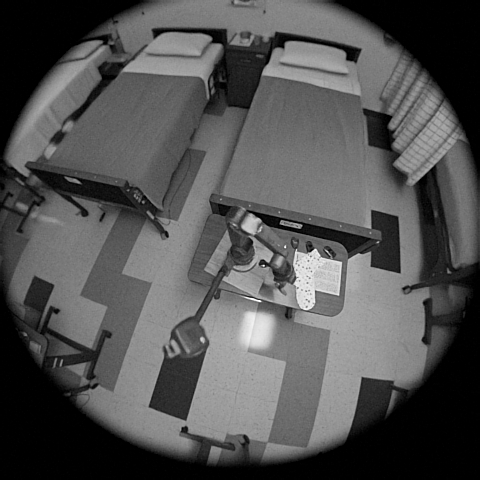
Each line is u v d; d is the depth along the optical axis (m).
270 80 1.791
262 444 1.295
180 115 1.672
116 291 1.762
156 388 1.461
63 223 2.035
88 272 1.828
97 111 1.690
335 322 1.649
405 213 2.049
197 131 2.524
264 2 1.801
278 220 1.157
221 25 2.119
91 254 1.899
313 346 1.580
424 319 1.624
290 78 1.799
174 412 1.392
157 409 1.398
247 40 2.001
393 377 1.451
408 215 2.039
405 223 2.003
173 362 1.541
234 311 1.697
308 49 1.826
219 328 1.645
